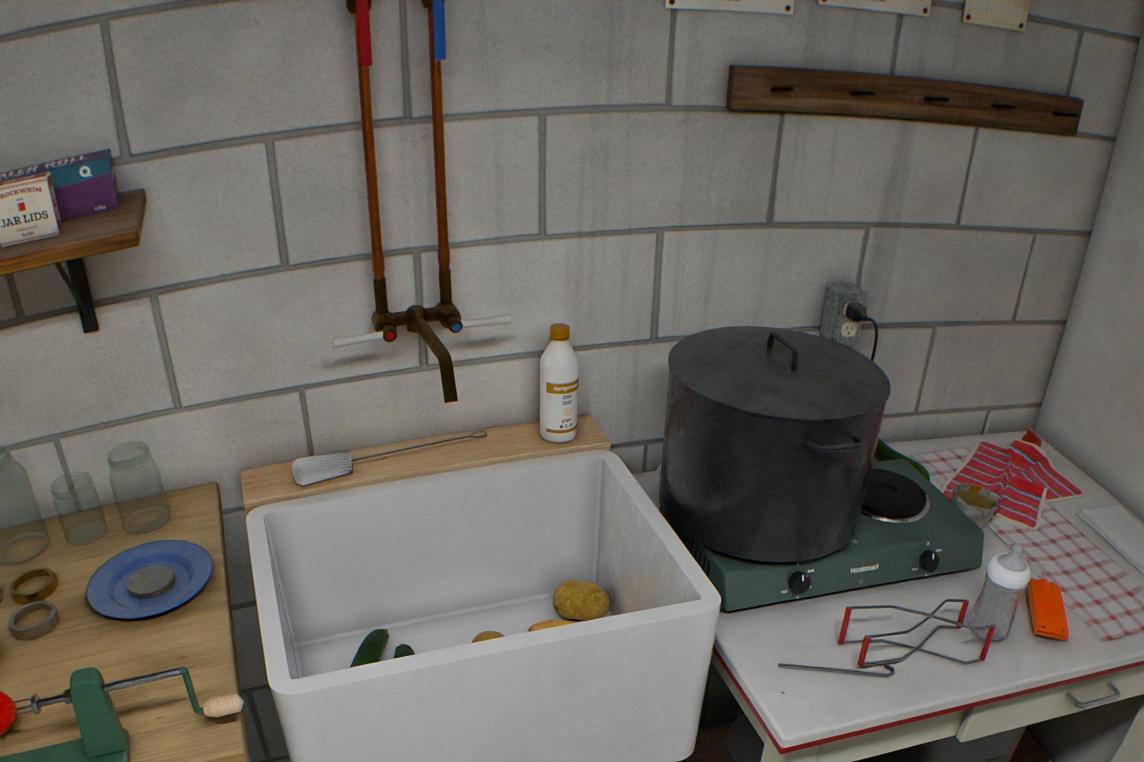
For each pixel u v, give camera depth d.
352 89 1.193
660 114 1.345
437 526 1.609
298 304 1.400
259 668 1.871
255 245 1.312
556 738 1.412
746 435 1.314
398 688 1.249
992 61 1.393
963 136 1.490
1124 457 1.802
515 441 1.625
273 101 1.171
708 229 1.514
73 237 1.037
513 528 1.660
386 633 1.669
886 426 1.920
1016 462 1.895
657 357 1.660
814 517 1.401
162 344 1.375
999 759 1.937
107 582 1.342
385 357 1.509
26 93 1.047
